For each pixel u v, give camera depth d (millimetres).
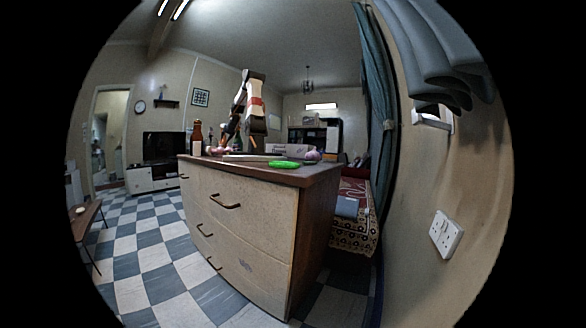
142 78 1046
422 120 235
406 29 73
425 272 188
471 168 106
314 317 399
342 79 3291
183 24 804
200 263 665
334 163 521
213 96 2688
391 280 396
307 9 1012
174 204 1417
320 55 2324
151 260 477
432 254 198
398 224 613
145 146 1460
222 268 515
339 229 664
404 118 684
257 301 403
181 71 1759
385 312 257
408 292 212
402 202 637
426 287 141
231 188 339
